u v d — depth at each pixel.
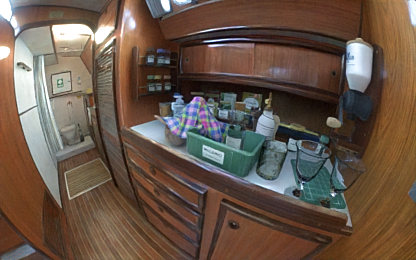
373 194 0.121
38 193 0.453
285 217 0.243
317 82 0.444
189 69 0.819
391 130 0.099
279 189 0.315
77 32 0.844
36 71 0.742
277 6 0.314
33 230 0.227
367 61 0.141
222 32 0.563
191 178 0.421
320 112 0.649
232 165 0.369
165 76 0.754
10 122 0.266
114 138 0.819
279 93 0.785
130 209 1.118
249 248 0.352
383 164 0.114
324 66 0.397
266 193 0.261
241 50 0.598
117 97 0.646
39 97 0.877
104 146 1.145
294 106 0.749
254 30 0.474
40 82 0.837
